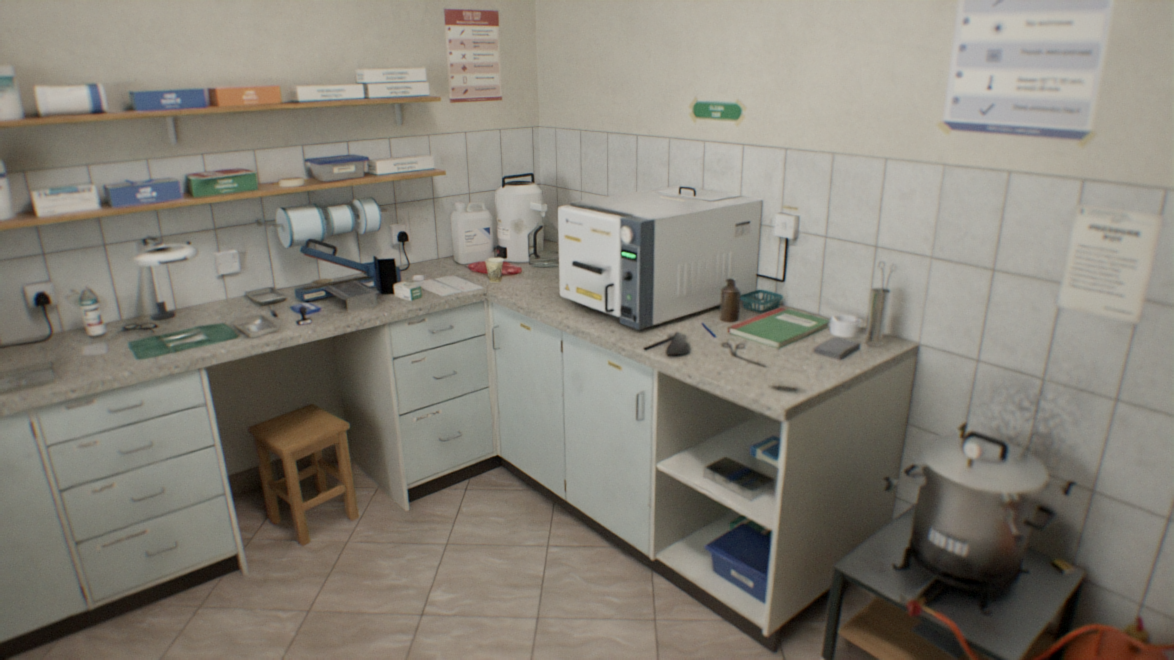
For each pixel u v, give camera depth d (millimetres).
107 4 2504
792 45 2582
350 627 2468
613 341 2509
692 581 2529
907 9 2241
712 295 2769
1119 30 1827
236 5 2773
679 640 2401
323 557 2830
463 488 3300
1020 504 1916
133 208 2518
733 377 2206
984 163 2170
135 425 2352
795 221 2702
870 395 2311
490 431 3326
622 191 3430
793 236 2715
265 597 2609
